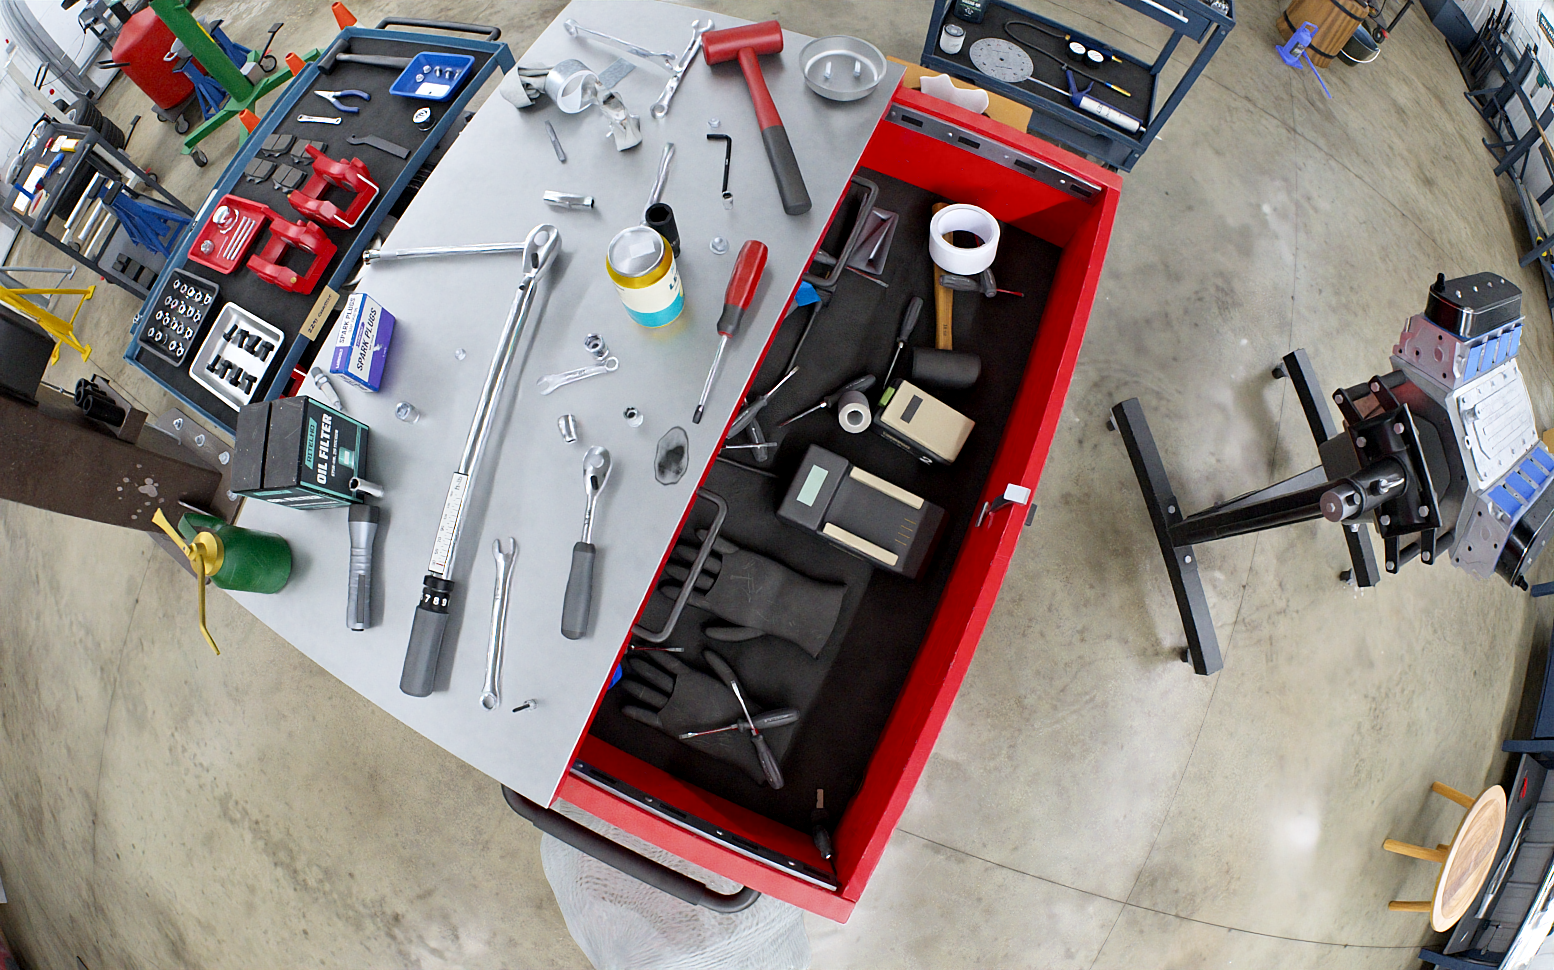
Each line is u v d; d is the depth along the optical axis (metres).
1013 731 1.687
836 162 0.731
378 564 0.652
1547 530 0.646
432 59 1.116
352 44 1.173
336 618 0.641
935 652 0.729
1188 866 1.568
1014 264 0.923
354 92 1.117
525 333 0.698
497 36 1.145
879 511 0.806
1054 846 1.612
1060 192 0.818
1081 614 1.744
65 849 1.604
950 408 0.821
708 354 0.685
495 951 1.592
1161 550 1.649
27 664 1.789
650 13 0.798
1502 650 1.593
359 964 1.573
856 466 0.822
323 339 1.415
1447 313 0.770
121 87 2.551
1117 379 1.880
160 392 2.005
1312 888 1.502
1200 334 1.904
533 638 0.632
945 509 0.853
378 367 0.684
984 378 0.888
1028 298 0.911
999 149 0.791
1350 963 1.395
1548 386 1.818
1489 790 1.126
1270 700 1.657
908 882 1.612
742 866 0.613
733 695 0.795
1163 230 1.986
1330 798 1.569
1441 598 1.672
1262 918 1.501
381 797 1.693
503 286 0.712
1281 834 1.561
